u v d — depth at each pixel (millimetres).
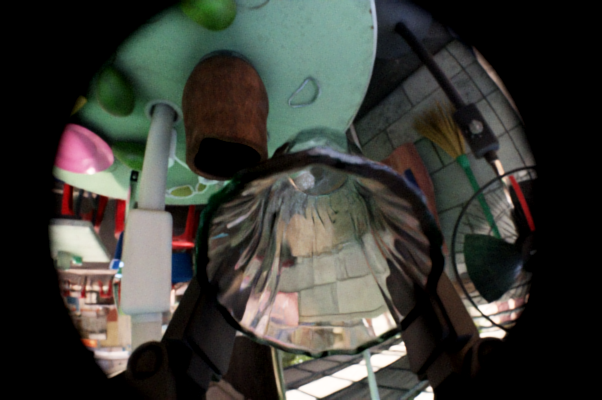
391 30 876
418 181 1064
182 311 57
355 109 455
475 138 602
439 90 1043
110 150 409
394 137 1263
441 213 1023
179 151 485
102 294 5184
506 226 787
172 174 559
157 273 259
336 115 465
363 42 317
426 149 1101
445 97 1018
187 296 62
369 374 1281
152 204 297
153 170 315
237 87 260
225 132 235
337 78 377
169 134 361
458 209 956
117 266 1618
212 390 3338
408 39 803
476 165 898
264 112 297
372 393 1239
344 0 253
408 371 4021
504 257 444
